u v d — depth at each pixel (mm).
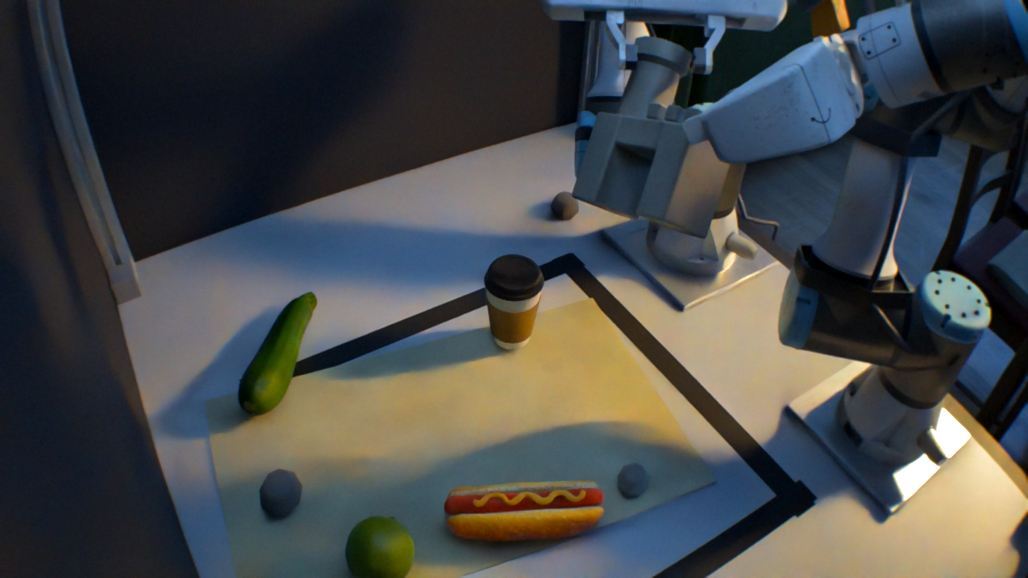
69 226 676
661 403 819
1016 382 1331
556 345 880
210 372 835
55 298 481
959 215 1492
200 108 890
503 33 1070
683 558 682
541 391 828
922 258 2283
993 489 722
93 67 769
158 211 947
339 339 881
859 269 637
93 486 384
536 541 692
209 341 871
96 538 336
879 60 392
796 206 2460
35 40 665
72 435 383
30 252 434
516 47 1100
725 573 669
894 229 599
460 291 948
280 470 708
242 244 1006
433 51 1028
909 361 664
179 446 757
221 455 748
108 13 738
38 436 305
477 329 896
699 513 719
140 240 958
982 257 1564
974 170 1409
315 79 957
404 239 1021
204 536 679
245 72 894
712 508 724
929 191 2591
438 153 1154
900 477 734
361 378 834
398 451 764
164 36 800
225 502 707
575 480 744
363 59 977
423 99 1073
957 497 720
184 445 758
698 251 957
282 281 953
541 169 1154
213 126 917
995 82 373
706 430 796
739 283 966
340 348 870
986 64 346
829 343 677
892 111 572
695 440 786
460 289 950
